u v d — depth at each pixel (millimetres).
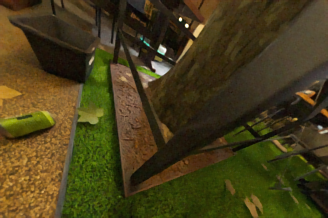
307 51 64
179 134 161
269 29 358
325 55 59
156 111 738
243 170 926
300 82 68
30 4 862
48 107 413
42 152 317
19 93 390
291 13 326
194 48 516
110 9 1016
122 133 498
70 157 345
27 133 311
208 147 297
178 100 626
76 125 433
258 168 1115
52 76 520
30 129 309
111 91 698
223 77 483
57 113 415
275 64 75
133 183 352
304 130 1455
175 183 485
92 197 316
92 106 488
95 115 492
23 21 390
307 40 64
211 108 117
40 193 265
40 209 249
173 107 658
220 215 505
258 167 1143
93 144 405
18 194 247
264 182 963
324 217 1186
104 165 390
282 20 339
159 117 750
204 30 484
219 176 687
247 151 1309
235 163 923
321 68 61
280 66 73
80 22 1228
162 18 1187
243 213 590
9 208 230
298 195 1219
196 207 468
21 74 444
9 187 247
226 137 1224
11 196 241
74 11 1383
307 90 995
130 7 1096
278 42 74
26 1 814
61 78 541
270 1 333
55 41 407
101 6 983
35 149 314
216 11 437
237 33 398
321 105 301
